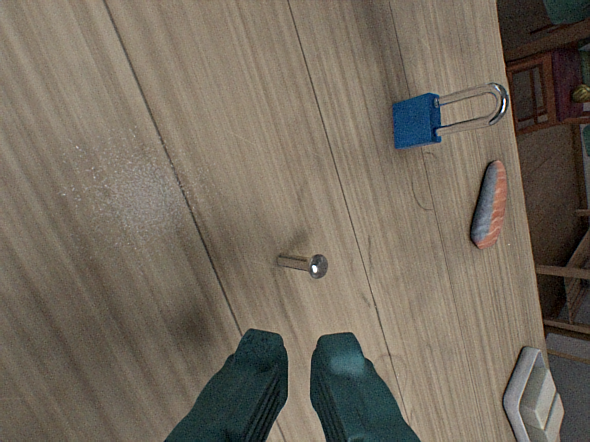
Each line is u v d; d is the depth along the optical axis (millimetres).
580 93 1893
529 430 532
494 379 483
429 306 377
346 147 294
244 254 234
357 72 302
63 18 169
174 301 204
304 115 265
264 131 243
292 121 258
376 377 116
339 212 290
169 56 201
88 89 176
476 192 444
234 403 102
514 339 527
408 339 353
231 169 227
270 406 113
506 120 501
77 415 175
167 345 202
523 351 537
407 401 353
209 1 216
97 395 180
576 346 2755
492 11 468
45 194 166
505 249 503
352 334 125
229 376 114
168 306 202
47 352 167
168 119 201
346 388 108
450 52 400
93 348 179
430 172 376
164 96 200
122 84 186
